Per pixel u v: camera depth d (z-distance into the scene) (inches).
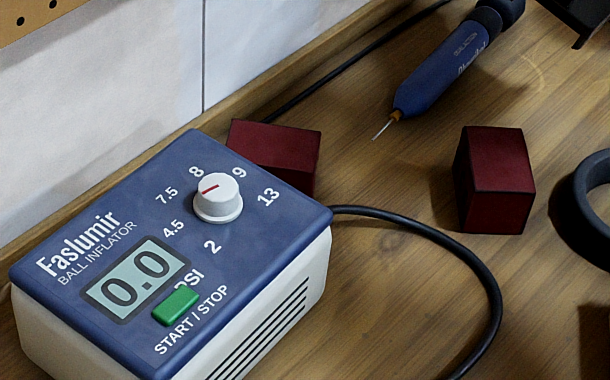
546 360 29.56
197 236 26.68
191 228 26.86
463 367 28.88
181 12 30.62
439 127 36.19
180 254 26.23
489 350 29.70
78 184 31.32
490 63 38.82
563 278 31.71
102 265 25.85
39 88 27.60
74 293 25.20
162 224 26.90
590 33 31.11
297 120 36.06
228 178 27.06
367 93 37.26
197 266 25.99
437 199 33.76
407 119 36.40
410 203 33.57
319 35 37.57
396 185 34.11
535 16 41.03
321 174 34.28
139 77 30.76
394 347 29.60
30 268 25.67
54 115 28.69
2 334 29.21
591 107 37.36
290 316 28.45
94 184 31.97
